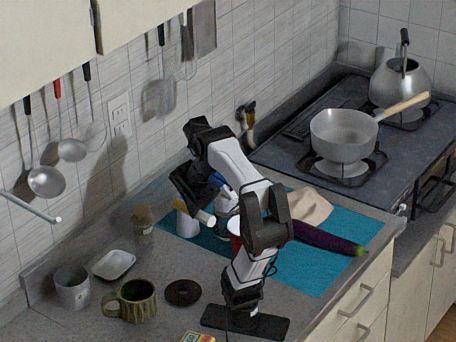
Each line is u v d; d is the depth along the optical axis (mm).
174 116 2368
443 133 2690
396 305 2598
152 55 2205
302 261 2204
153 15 1578
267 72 2706
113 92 2124
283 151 2631
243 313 1968
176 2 1622
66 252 2139
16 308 2057
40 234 2066
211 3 2251
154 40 2193
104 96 2101
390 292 2507
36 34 1370
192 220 2271
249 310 1966
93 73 2043
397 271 2450
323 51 2974
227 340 1958
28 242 2039
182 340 1963
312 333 2110
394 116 2777
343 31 3009
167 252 2249
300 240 2273
